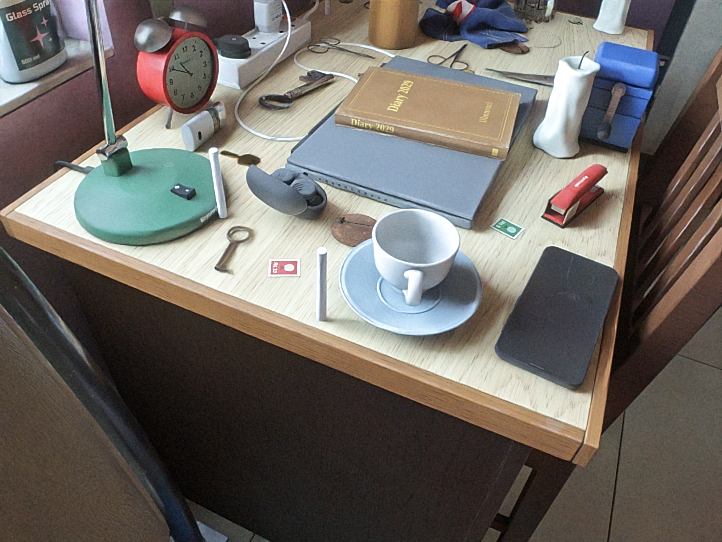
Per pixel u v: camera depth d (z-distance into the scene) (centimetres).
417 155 65.5
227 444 80.0
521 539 87.1
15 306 34.2
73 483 34.4
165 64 64.8
